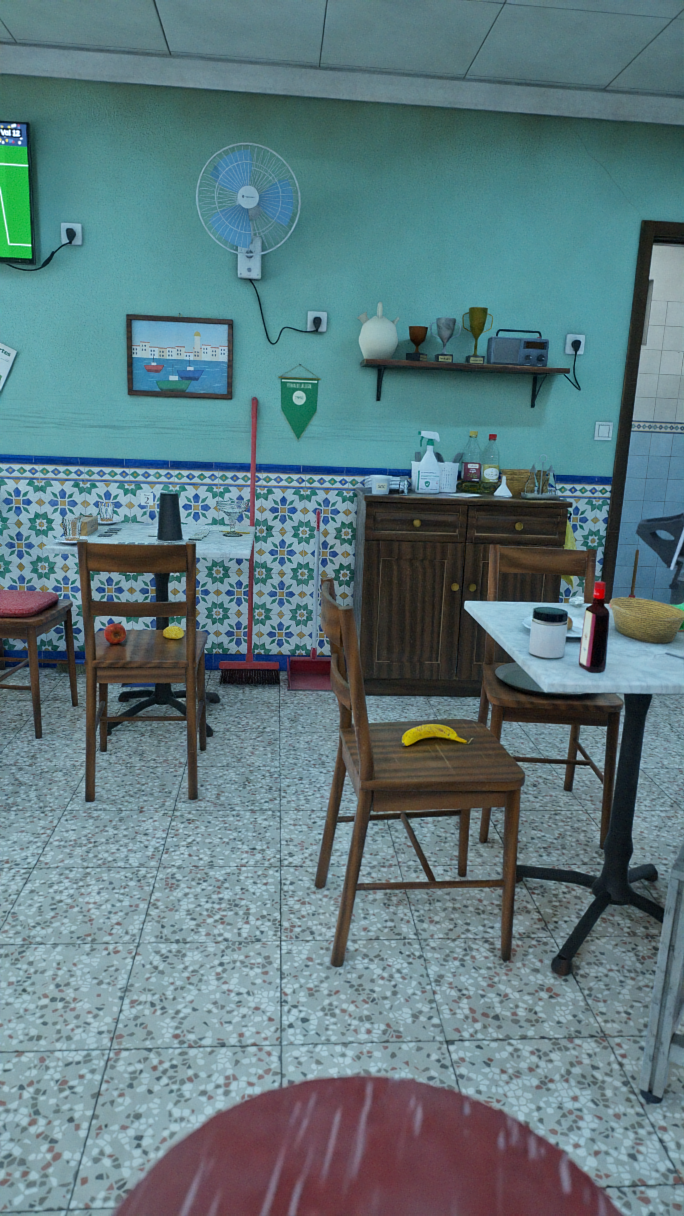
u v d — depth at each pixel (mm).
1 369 3563
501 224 3602
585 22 2886
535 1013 1729
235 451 3734
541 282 3672
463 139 3511
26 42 3231
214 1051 1589
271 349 3644
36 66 3301
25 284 3503
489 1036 1658
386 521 3464
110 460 3686
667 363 5338
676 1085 1553
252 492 3685
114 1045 1593
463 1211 475
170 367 3623
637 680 1569
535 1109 1485
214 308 3586
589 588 2624
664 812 2668
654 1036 1482
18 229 3388
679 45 3028
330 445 3762
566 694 2330
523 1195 487
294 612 3929
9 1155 1351
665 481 5519
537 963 1890
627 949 1955
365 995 1761
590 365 3773
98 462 3689
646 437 5439
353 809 2599
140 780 2740
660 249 5174
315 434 3745
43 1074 1517
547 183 3578
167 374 3628
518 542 3530
